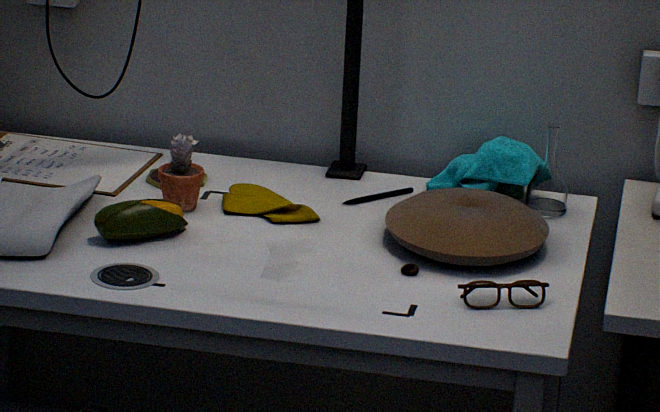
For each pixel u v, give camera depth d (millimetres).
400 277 2754
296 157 3250
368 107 3193
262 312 2611
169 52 3229
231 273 2738
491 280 2759
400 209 2884
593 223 3015
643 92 3052
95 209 2957
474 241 2774
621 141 3125
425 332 2573
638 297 2649
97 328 2687
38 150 3197
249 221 2939
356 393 3386
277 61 3196
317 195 3065
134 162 3163
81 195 2890
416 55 3144
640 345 2630
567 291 2734
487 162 3009
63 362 3484
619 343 3252
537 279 2771
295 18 3163
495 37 3106
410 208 2877
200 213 2962
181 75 3240
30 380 3511
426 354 2556
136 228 2812
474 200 2910
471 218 2836
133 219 2807
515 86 3129
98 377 3480
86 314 2639
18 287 2652
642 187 3088
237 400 3439
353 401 3393
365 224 2951
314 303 2649
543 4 3071
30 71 3293
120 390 3481
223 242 2851
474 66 3131
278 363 3396
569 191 3174
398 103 3180
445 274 2773
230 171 3154
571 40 3083
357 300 2666
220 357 3415
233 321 2597
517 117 3147
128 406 3489
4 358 3378
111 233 2800
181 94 3252
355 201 3032
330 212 2994
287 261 2791
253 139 3255
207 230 2894
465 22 3108
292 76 3200
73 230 2868
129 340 2683
